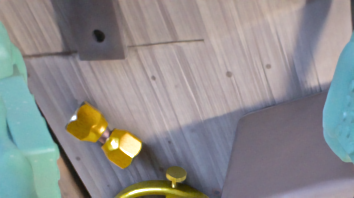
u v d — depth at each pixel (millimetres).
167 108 239
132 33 220
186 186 261
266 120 216
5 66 101
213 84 230
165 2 211
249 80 227
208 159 253
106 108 243
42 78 237
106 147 240
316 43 214
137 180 266
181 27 216
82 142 256
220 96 233
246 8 209
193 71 227
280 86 227
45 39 226
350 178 169
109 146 239
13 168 84
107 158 260
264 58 220
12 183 82
